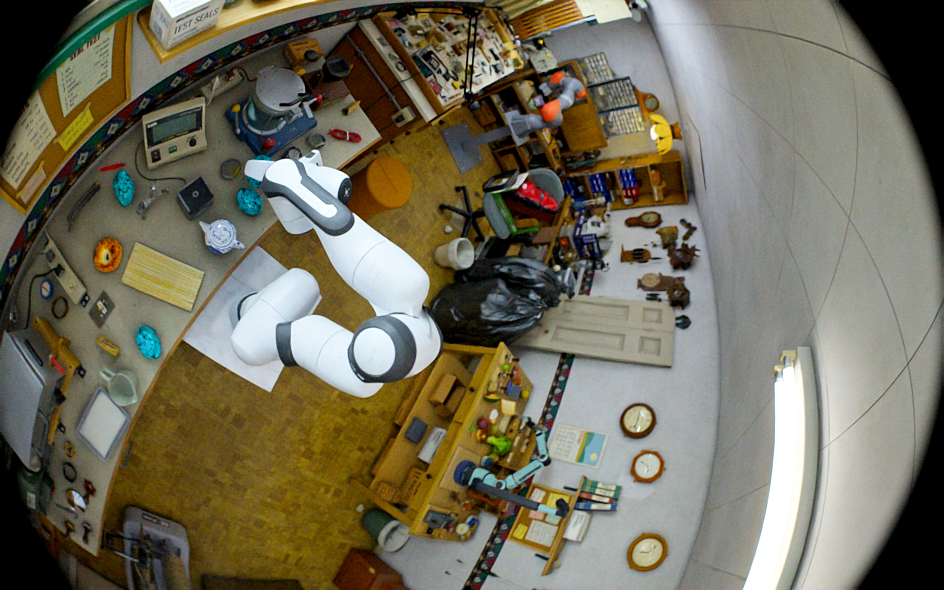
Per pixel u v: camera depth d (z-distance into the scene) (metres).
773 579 0.152
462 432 1.722
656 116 2.114
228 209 0.677
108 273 0.388
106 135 0.263
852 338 0.199
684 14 0.669
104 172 0.324
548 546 1.481
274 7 0.299
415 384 2.358
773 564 0.175
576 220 3.196
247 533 1.207
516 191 2.350
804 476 0.242
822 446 0.236
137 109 0.321
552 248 2.850
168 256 0.542
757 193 0.710
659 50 1.852
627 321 2.266
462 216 2.889
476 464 1.807
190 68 0.394
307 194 0.469
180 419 1.049
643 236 2.904
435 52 1.272
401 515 1.512
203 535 0.963
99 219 0.342
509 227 2.614
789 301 0.527
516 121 2.355
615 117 2.565
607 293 2.685
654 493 1.389
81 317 0.312
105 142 0.277
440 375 2.385
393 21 1.027
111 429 0.353
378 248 0.487
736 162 0.888
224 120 0.610
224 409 1.271
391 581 1.575
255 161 0.543
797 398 0.368
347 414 1.923
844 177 0.169
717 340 1.773
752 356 0.898
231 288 0.752
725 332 1.551
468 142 2.785
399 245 2.298
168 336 0.546
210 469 1.134
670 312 2.138
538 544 1.521
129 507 0.606
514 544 1.598
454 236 2.803
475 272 2.650
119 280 0.419
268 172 0.465
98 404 0.332
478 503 1.847
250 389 1.411
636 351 2.067
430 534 1.397
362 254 0.480
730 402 1.197
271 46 0.645
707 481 1.228
